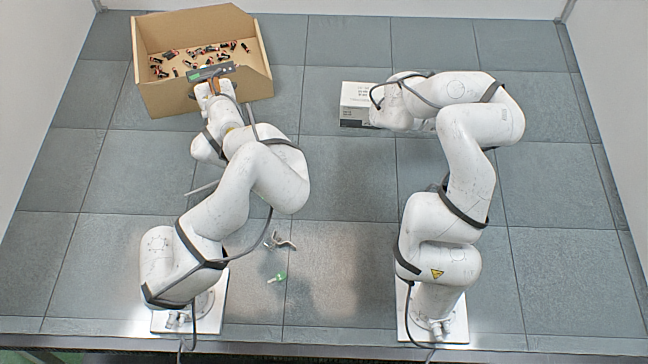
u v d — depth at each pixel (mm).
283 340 1302
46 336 1310
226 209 979
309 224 1480
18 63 1501
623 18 1539
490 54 1850
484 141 993
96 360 1917
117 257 1424
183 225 1032
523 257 1425
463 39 1891
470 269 1065
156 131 1661
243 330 1316
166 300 1036
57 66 1708
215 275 1009
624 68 1525
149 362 1913
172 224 1479
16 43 1489
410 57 1841
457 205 1005
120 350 1306
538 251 1435
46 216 1493
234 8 1774
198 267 978
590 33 1739
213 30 1827
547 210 1505
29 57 1553
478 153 950
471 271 1066
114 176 1568
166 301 1032
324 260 1420
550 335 1309
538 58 1839
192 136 1650
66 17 1755
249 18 1822
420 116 1179
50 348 1311
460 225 1014
